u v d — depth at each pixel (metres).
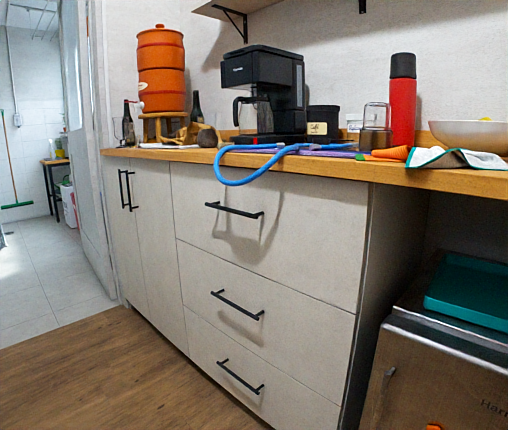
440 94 0.773
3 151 3.200
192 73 1.577
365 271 0.551
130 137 1.409
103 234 1.615
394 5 0.800
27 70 3.214
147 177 1.088
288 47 1.112
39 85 3.348
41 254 2.400
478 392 0.387
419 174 0.411
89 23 1.284
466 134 0.536
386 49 0.853
